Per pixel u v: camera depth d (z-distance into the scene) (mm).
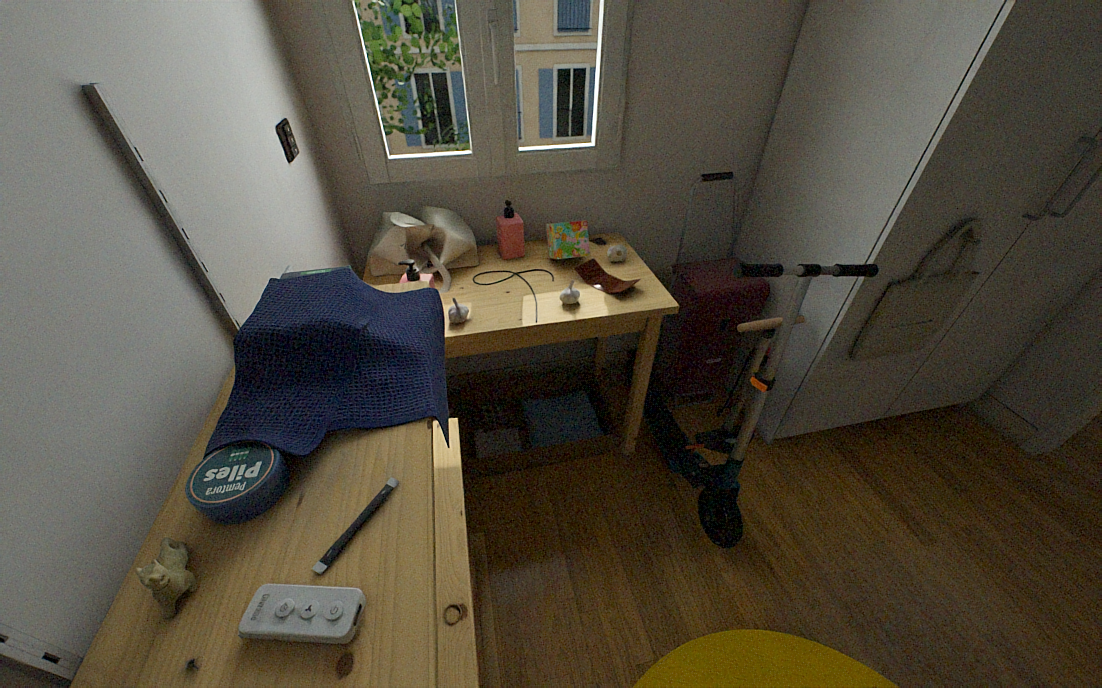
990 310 1475
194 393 562
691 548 1445
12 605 323
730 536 1342
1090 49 937
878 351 1440
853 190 1231
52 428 372
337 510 458
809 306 1451
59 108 424
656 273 1832
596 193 1547
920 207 1116
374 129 1232
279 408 547
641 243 1721
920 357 1566
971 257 1238
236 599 391
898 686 1157
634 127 1430
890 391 1672
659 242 1736
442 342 732
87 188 443
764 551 1436
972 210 1162
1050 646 1227
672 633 1253
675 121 1447
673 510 1551
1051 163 1118
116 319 455
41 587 345
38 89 404
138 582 401
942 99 981
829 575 1377
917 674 1177
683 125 1461
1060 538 1469
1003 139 1037
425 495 472
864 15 1129
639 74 1332
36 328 370
